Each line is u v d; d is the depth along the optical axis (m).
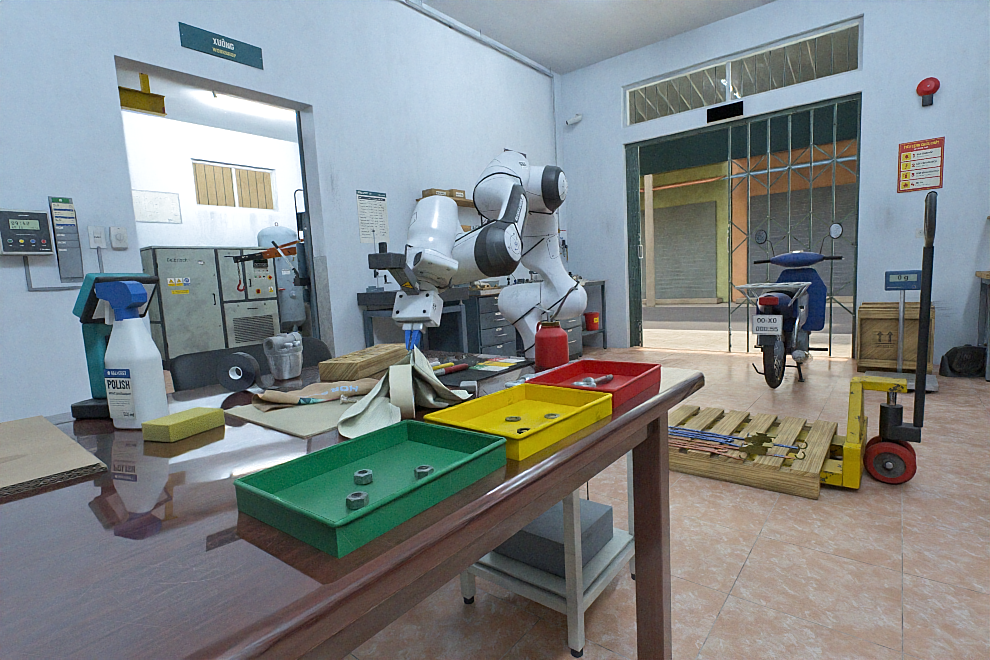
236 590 0.372
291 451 0.679
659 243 13.455
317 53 3.691
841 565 1.583
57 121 2.571
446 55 4.722
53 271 2.575
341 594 0.370
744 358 5.095
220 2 3.162
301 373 1.286
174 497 0.547
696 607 1.425
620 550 1.473
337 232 3.864
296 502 0.511
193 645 0.316
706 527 1.856
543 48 5.510
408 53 4.362
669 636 1.098
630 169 5.949
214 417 0.815
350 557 0.408
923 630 1.291
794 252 4.302
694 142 6.710
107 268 2.750
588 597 1.289
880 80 4.363
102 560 0.424
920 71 4.195
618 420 0.744
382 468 0.591
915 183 4.298
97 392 0.950
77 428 0.861
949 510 1.883
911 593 1.435
